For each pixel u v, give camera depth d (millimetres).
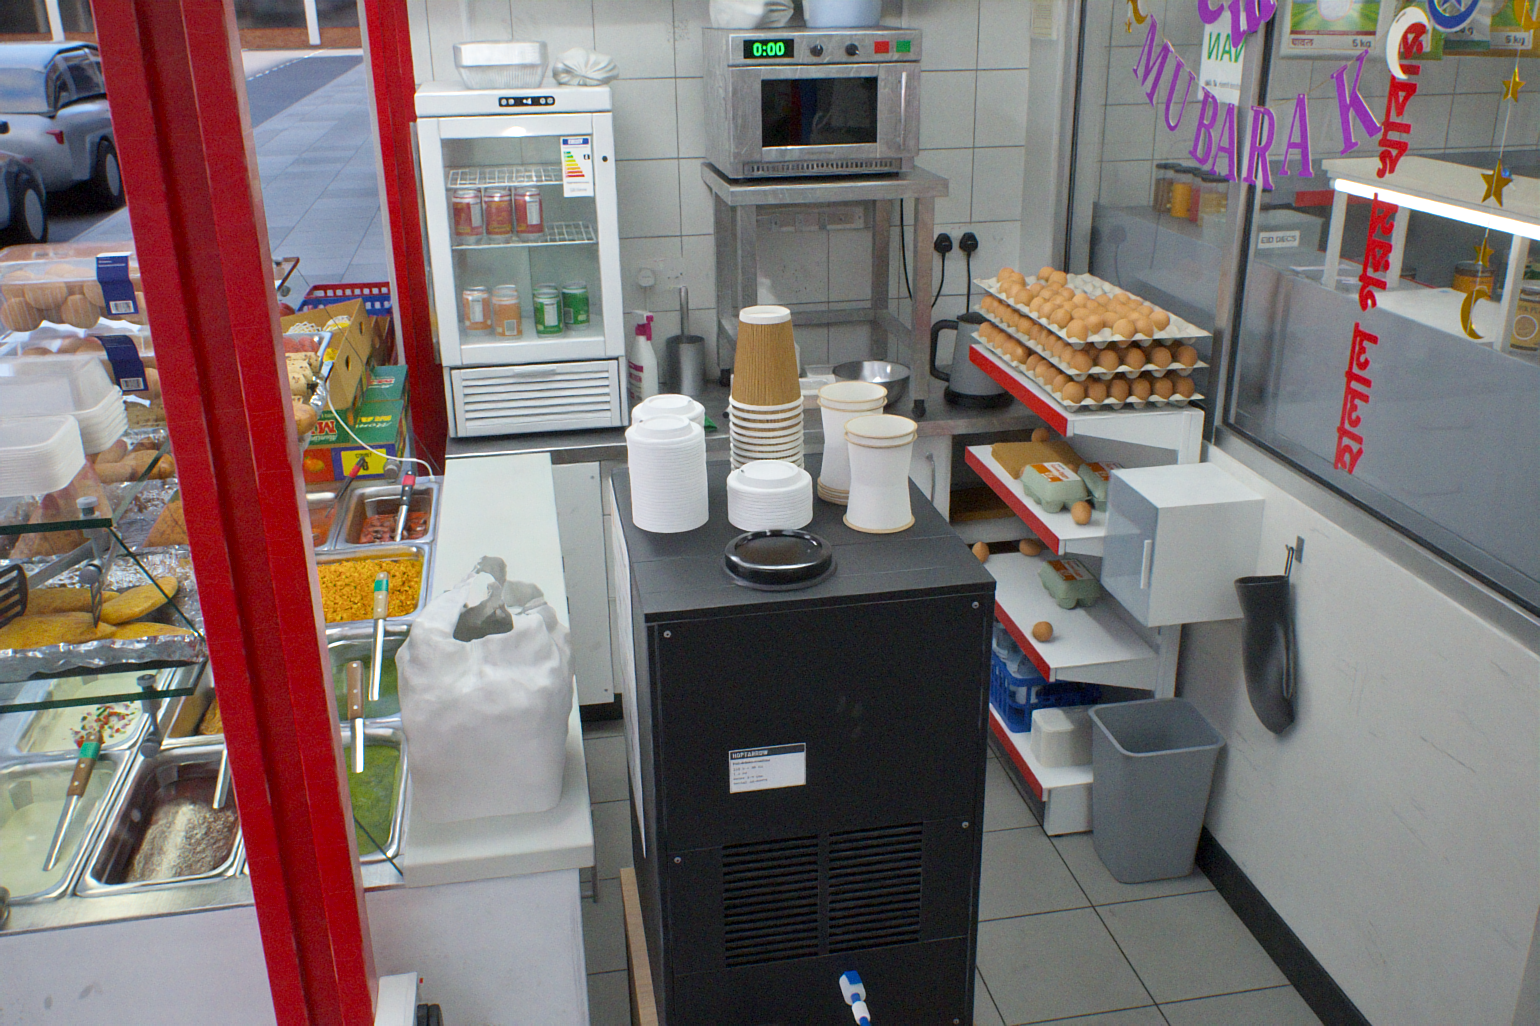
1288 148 2427
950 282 3784
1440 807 2161
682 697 1363
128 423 1622
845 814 1450
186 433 1205
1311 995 2567
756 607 1342
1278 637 2542
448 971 1607
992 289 3115
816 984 1524
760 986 1511
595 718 3602
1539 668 1920
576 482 3264
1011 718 3311
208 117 1118
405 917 1570
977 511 3705
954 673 1412
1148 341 2721
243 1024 1581
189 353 1181
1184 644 2989
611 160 3090
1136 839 2881
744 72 3019
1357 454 2349
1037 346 2879
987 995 2620
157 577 1664
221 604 1267
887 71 3075
